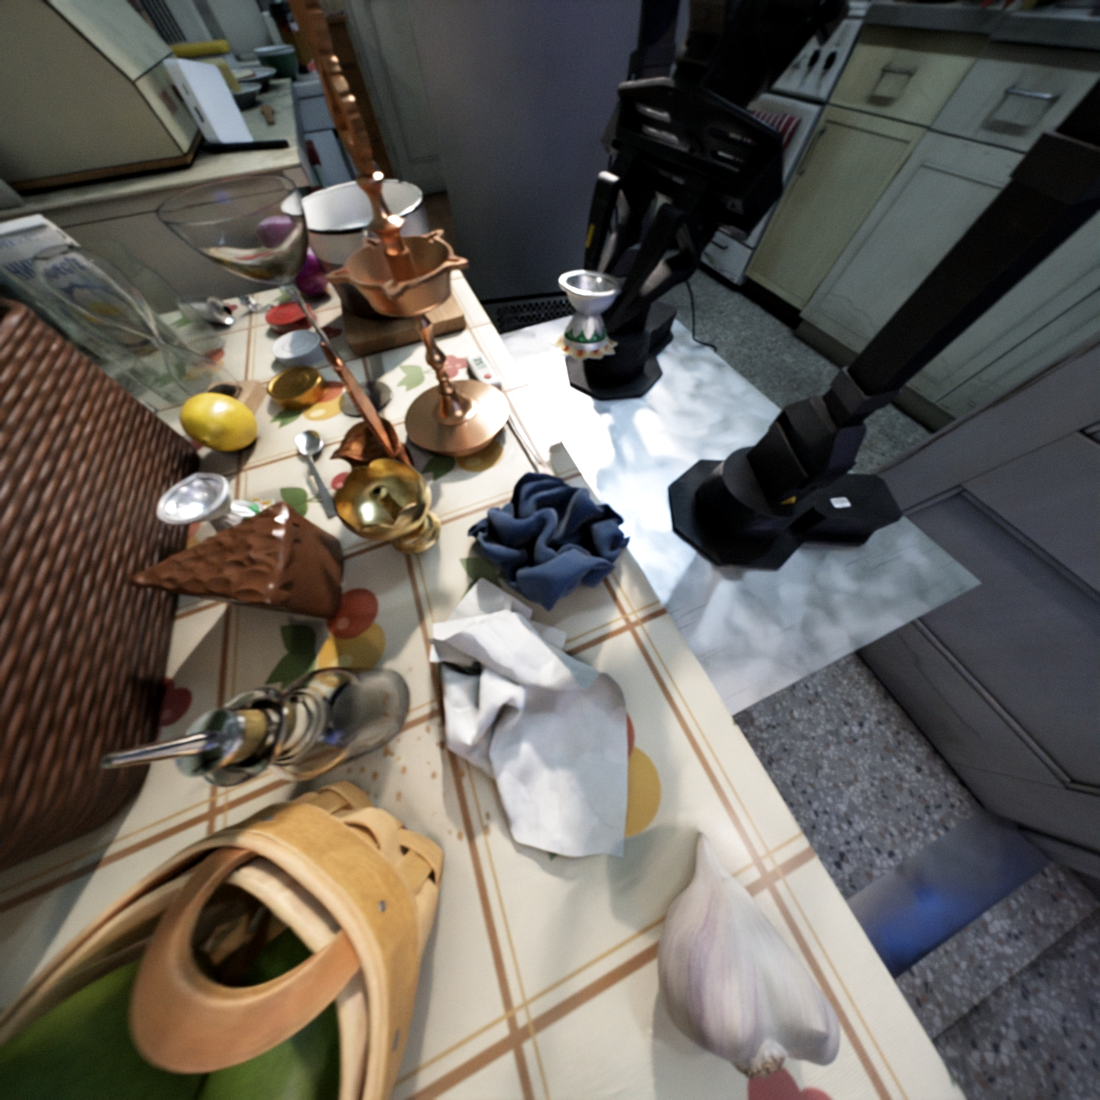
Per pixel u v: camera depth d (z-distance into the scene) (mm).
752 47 161
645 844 168
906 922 640
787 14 157
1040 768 605
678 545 425
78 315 358
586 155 868
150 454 260
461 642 175
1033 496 505
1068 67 770
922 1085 130
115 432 237
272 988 81
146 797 186
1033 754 608
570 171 892
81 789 160
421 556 255
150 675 207
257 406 348
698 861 156
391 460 220
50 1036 83
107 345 386
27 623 160
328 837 123
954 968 613
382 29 2031
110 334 381
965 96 908
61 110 357
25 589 164
